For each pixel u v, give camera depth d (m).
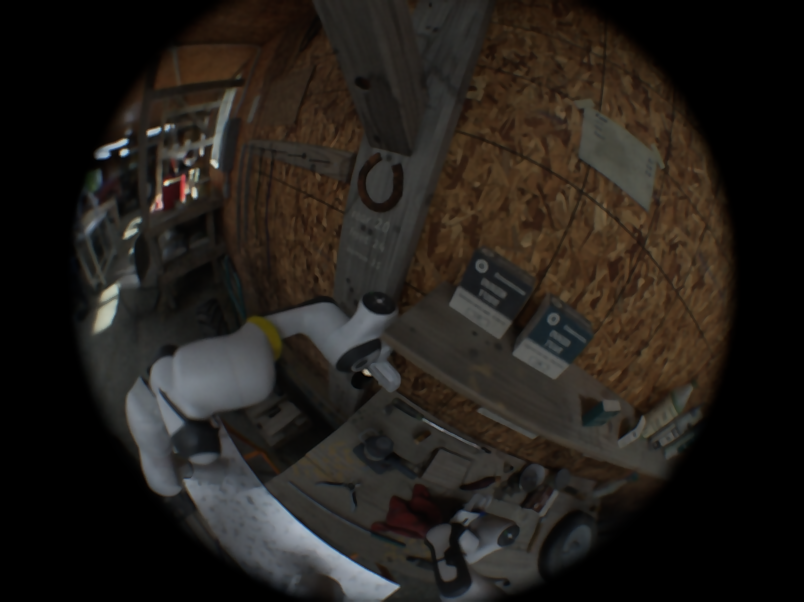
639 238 0.237
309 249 0.837
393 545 0.244
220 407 0.176
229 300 1.849
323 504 0.343
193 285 1.736
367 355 0.420
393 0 0.097
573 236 0.351
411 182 0.451
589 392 0.333
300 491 0.350
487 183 0.422
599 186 0.273
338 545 0.436
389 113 0.333
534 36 0.157
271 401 1.071
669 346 0.187
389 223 0.518
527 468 0.522
